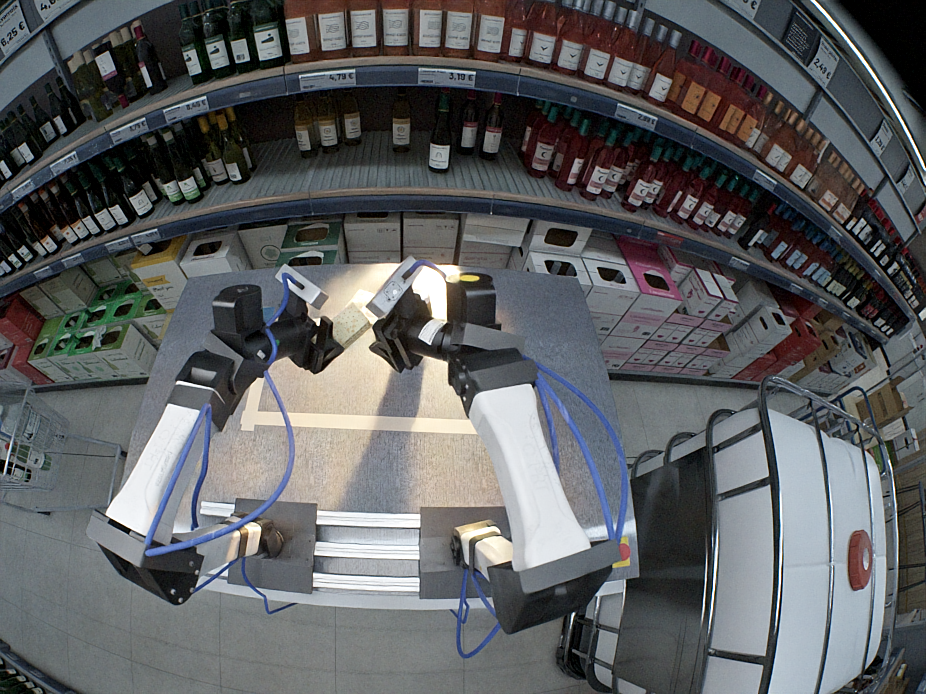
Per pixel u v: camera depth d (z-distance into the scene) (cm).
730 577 59.7
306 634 142.5
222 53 56.1
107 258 146.4
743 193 82.1
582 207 100.4
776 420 61.0
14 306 129.6
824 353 130.2
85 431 179.5
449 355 39.4
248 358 41.6
